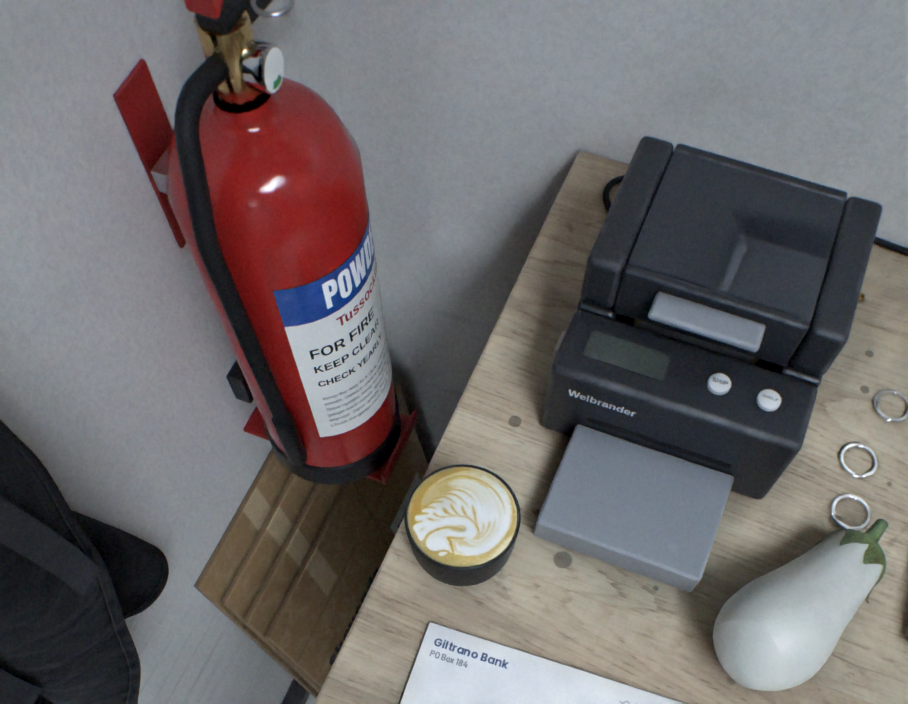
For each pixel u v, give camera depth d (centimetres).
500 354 67.7
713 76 65.1
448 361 116.8
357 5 72.2
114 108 54.0
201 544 89.4
